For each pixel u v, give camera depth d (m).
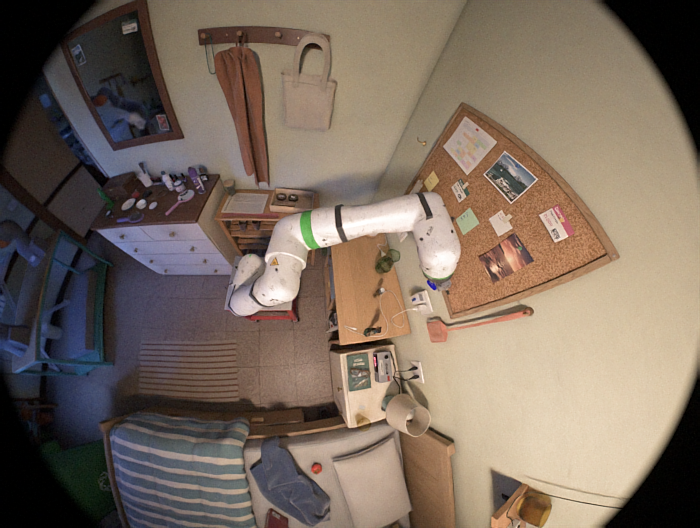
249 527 0.267
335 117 0.755
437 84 0.536
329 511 0.426
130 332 0.863
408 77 0.577
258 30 0.317
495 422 0.340
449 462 0.420
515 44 0.184
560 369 0.219
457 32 0.330
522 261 0.341
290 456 0.558
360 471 0.538
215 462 0.417
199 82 0.426
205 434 0.525
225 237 1.100
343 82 0.594
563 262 0.241
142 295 1.040
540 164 0.261
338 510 0.452
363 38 0.417
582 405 0.142
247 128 0.637
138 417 0.433
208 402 0.891
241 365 1.109
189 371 0.943
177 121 0.531
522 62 0.199
